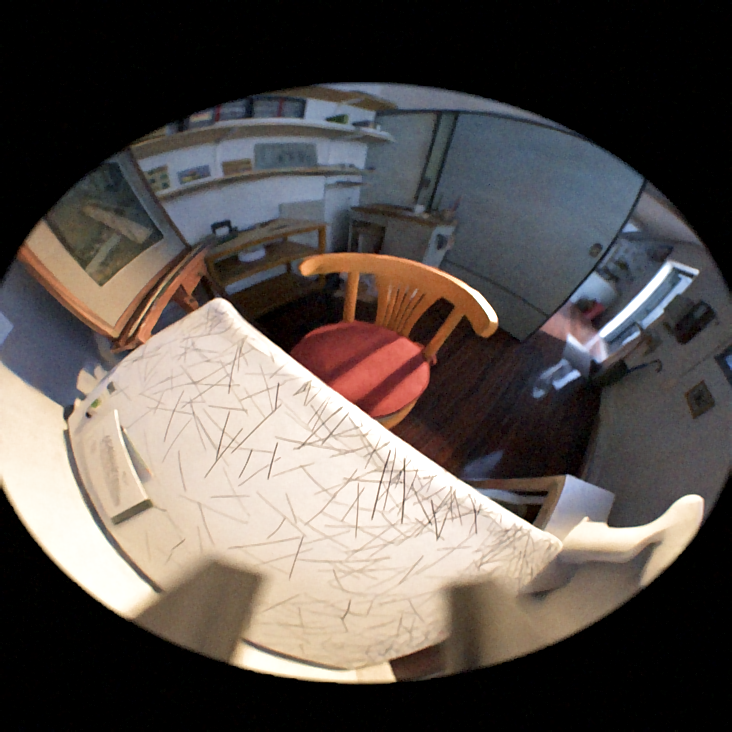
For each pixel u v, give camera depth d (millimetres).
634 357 1011
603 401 1244
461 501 216
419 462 246
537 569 128
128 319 278
